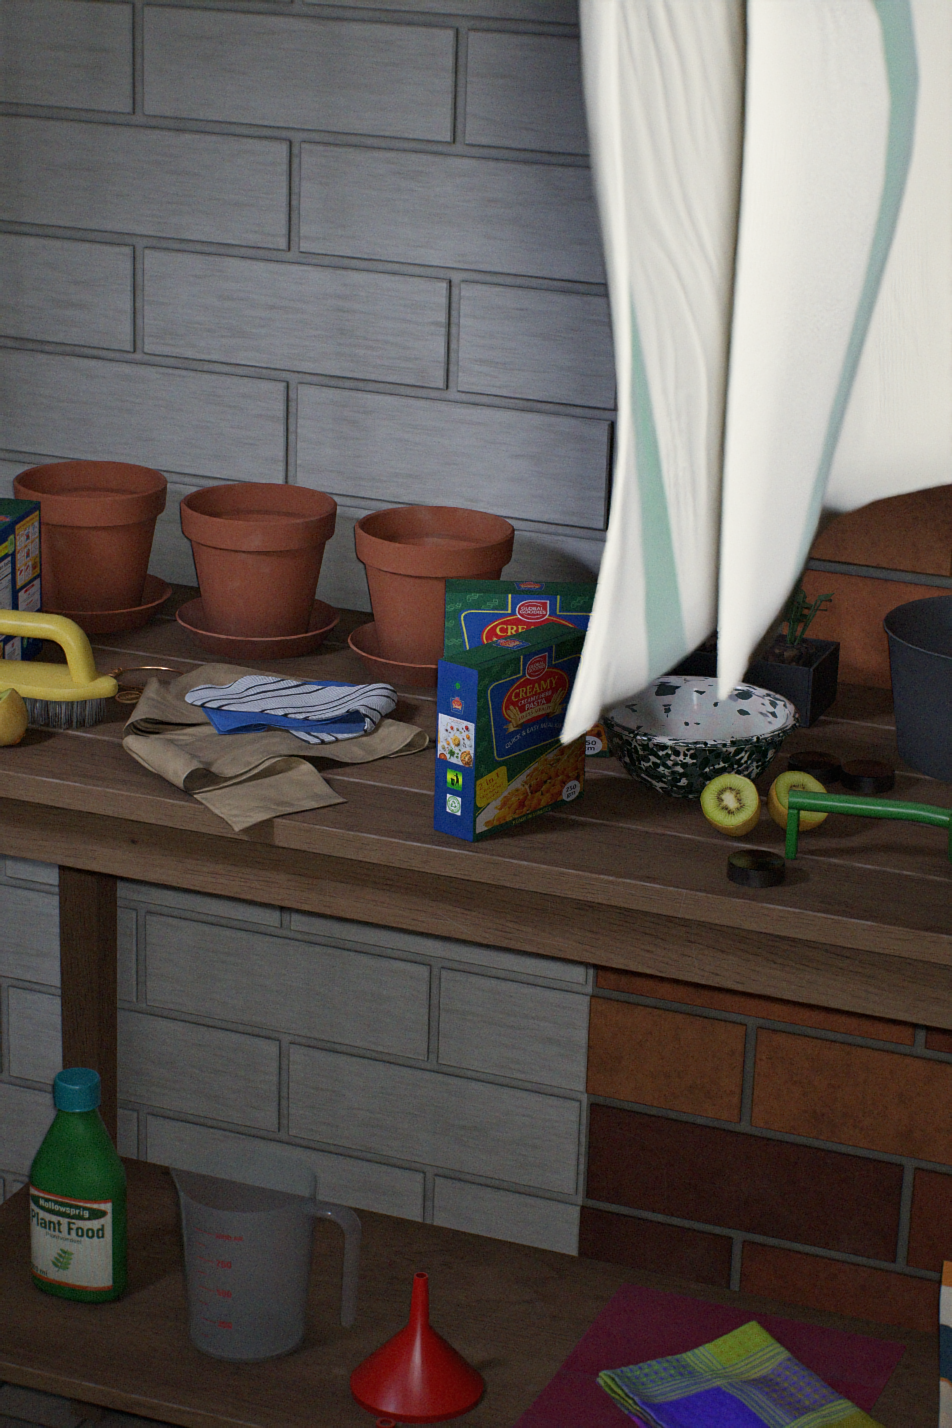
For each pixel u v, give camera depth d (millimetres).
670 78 515
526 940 2268
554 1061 2840
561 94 2572
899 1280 2774
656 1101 2813
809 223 444
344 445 2739
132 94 2719
